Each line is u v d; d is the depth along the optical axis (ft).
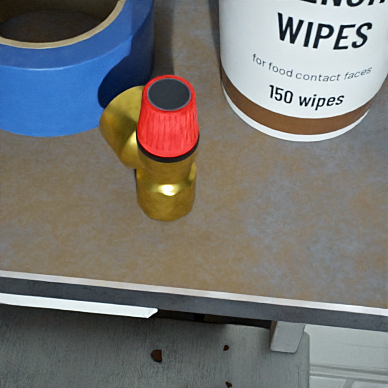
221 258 1.229
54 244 1.229
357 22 1.109
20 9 1.493
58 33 1.479
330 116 1.299
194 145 1.147
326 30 1.120
